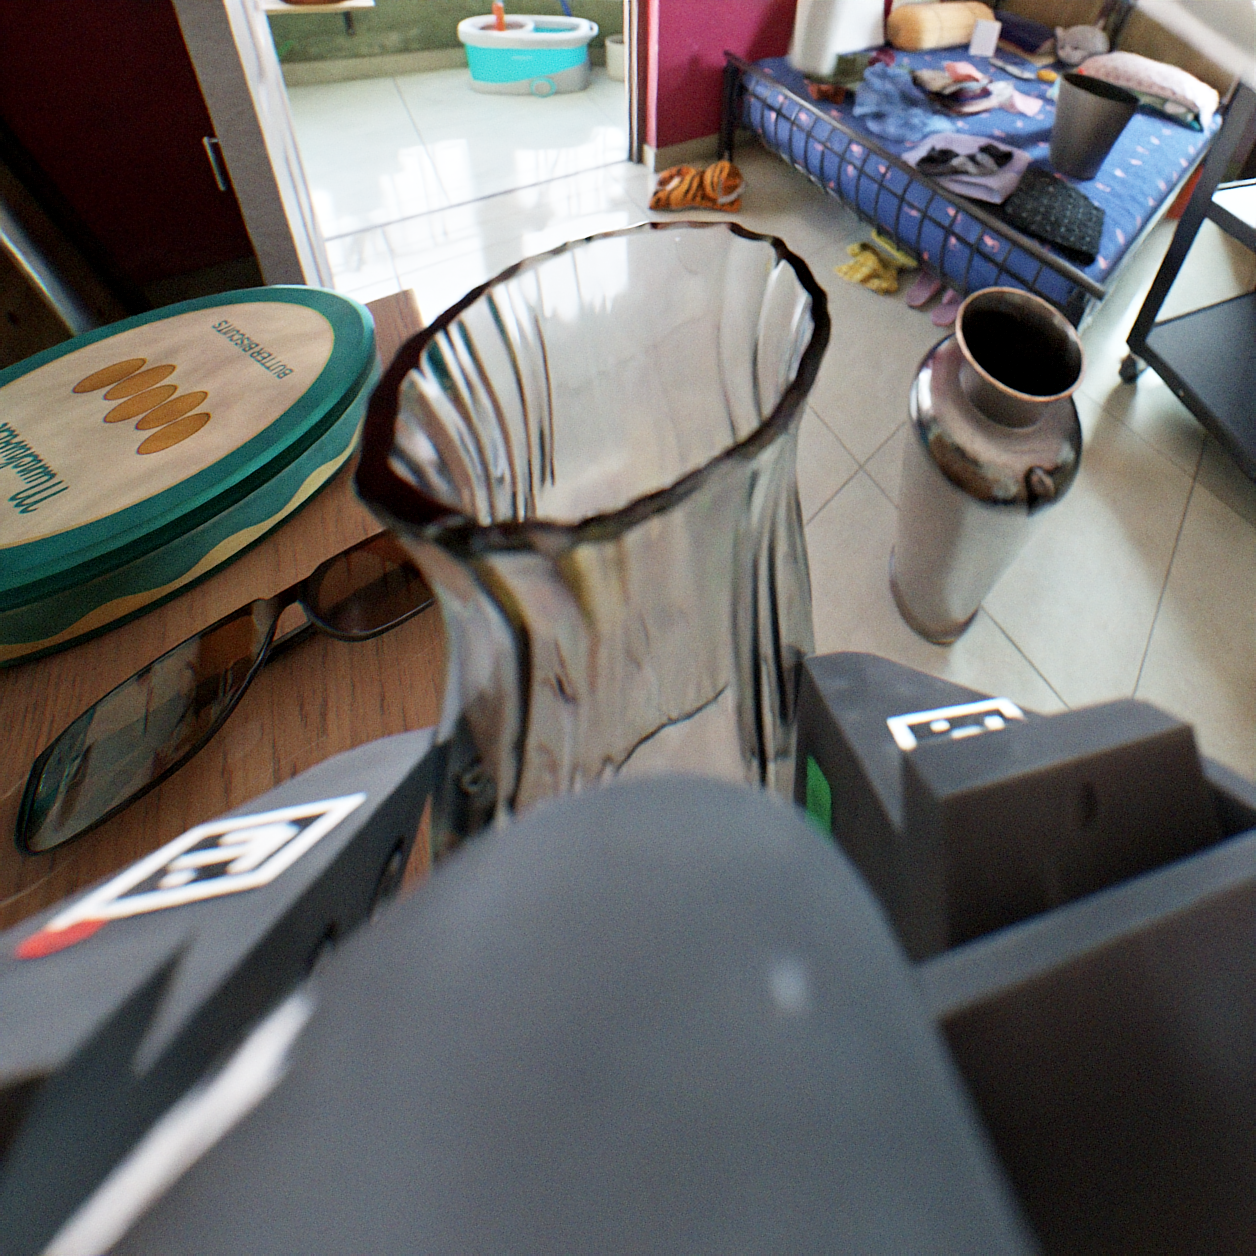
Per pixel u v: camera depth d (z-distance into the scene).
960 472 0.706
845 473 1.129
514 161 1.877
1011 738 0.062
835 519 1.046
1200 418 1.249
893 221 1.590
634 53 1.840
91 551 0.252
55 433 0.289
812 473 1.116
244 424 0.309
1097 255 1.240
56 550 0.249
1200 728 0.871
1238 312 1.595
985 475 0.698
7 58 0.898
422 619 0.294
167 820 0.226
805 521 1.033
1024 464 0.709
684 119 1.993
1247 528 1.188
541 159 1.917
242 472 0.290
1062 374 0.774
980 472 0.700
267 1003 0.053
